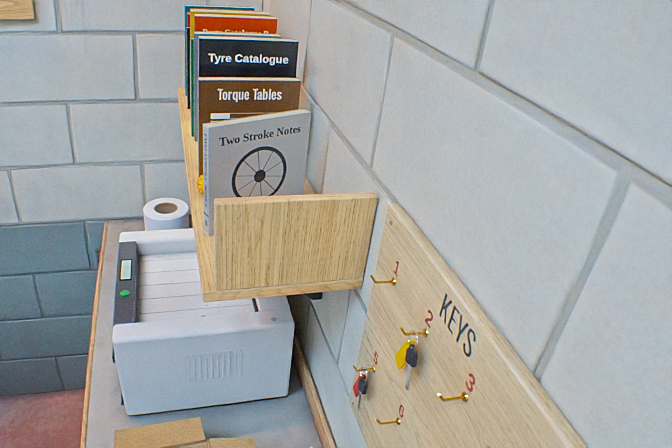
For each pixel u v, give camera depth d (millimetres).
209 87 991
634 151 348
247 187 936
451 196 598
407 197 709
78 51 1518
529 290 472
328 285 867
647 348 345
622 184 365
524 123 464
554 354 440
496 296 524
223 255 776
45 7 1423
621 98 355
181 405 1174
